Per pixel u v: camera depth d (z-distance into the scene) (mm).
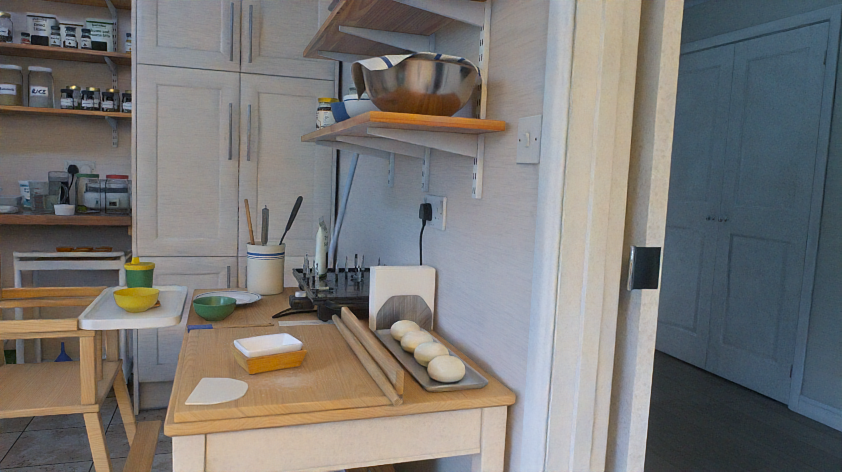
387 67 1079
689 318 3758
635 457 1081
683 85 3822
